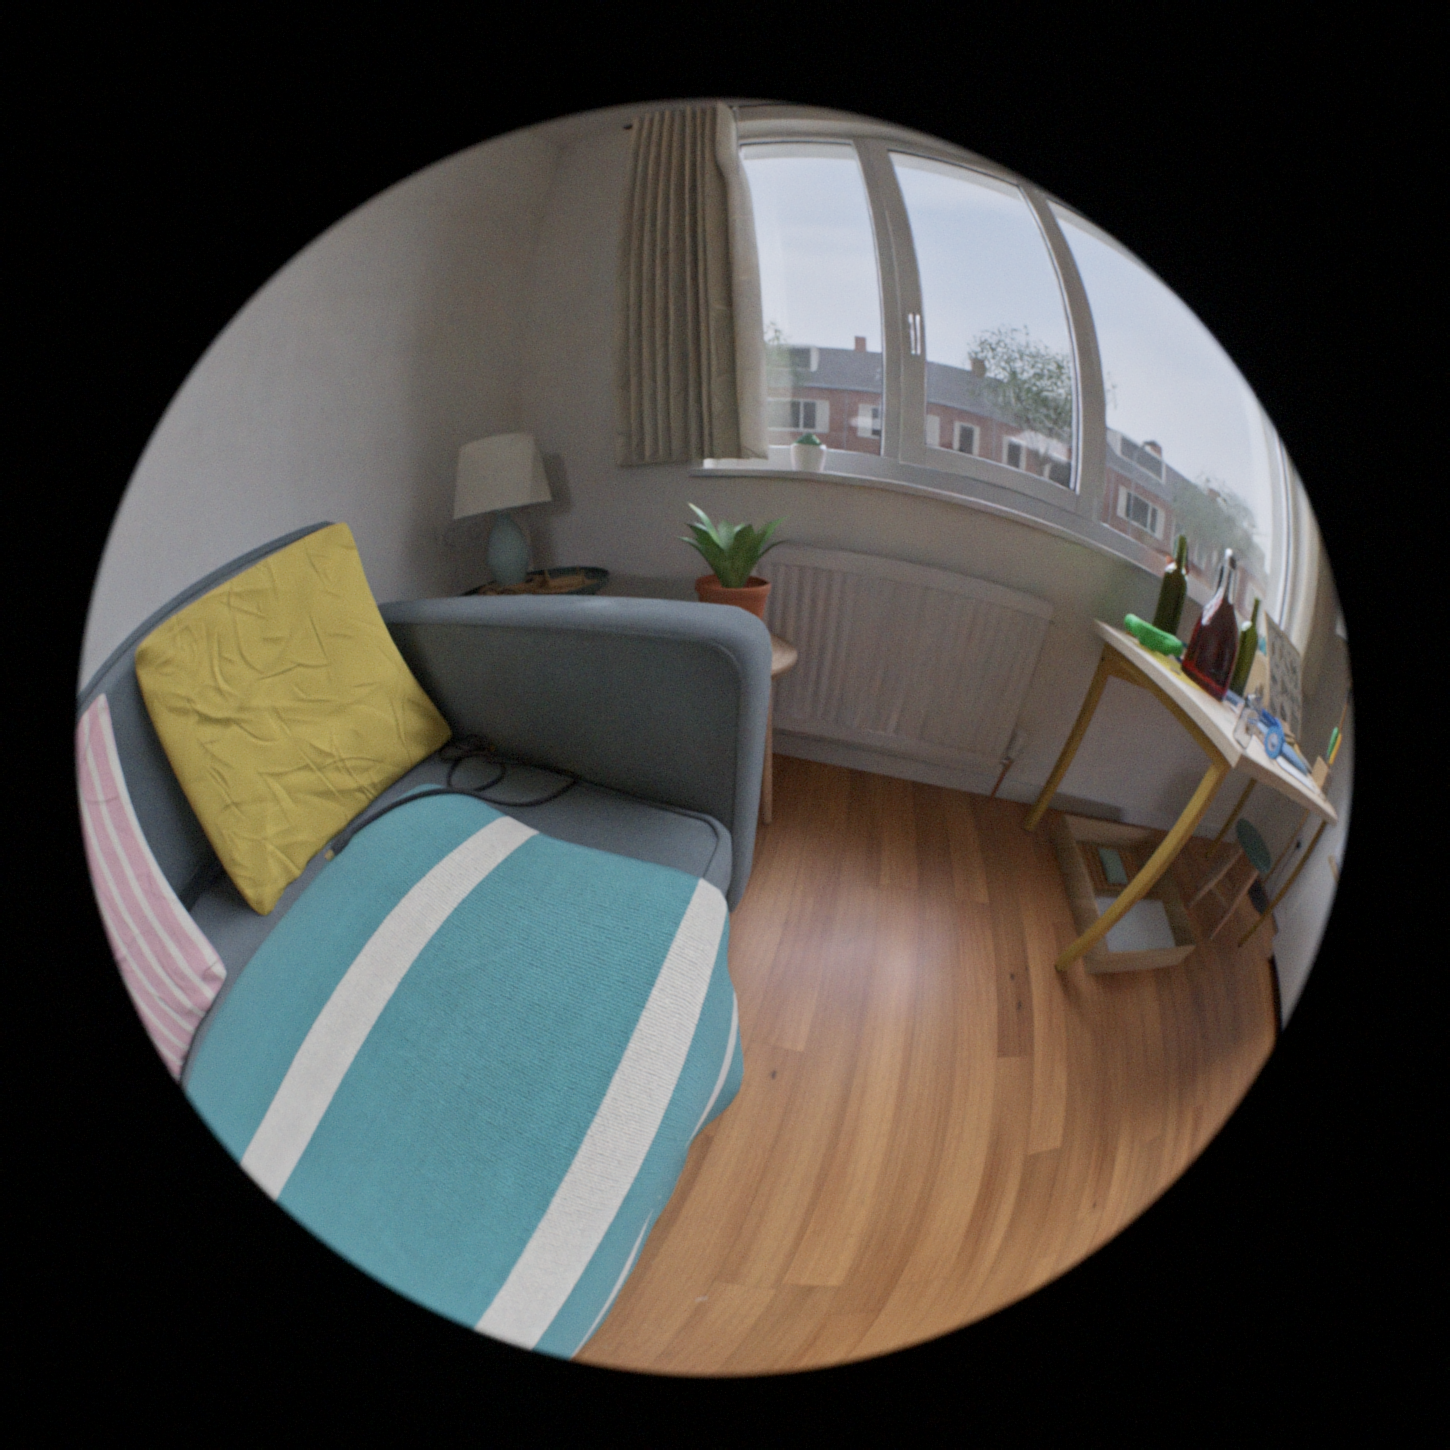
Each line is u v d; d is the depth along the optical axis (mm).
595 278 542
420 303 326
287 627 263
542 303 605
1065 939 605
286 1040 98
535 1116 136
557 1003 199
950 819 970
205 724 162
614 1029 192
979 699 861
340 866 243
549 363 739
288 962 148
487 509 671
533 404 828
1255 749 177
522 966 219
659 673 380
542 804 417
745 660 367
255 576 216
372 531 584
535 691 440
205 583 167
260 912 207
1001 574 736
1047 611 677
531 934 243
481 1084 145
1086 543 571
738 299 480
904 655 875
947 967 622
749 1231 244
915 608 807
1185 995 309
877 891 798
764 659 402
